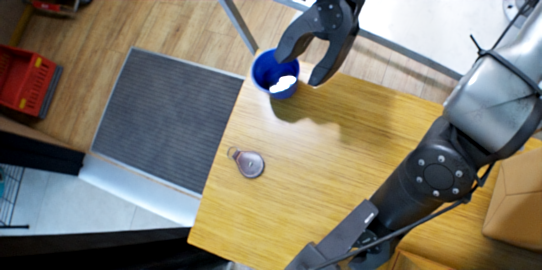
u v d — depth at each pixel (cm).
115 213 149.8
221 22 161.7
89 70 159.7
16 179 152.2
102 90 158.0
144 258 58.9
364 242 44.0
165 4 163.9
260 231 63.9
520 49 26.7
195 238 63.7
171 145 153.4
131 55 159.8
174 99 156.3
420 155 32.5
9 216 149.5
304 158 65.6
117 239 52.8
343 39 47.7
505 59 26.4
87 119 156.1
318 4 46.7
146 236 62.3
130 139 154.0
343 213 64.2
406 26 69.3
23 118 156.8
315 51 159.1
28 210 149.9
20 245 32.6
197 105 155.8
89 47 161.5
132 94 157.0
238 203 64.6
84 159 152.9
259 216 64.2
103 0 165.4
